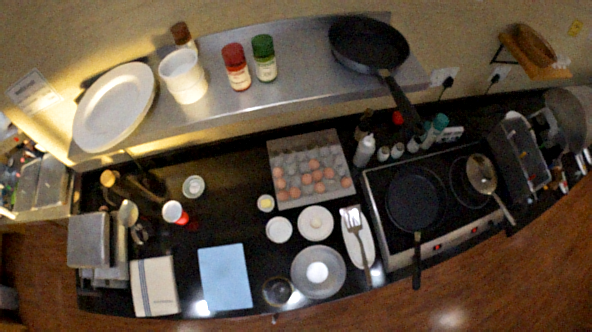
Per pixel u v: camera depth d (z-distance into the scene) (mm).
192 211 947
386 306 1465
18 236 1704
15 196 892
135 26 506
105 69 576
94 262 686
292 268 765
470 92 1070
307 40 606
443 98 1081
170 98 540
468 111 1110
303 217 897
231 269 835
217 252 866
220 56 595
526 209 833
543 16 583
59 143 773
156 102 539
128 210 852
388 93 546
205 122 513
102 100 537
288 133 1067
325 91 522
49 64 474
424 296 1462
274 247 873
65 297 1456
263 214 932
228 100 524
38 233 1745
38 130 664
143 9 474
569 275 1189
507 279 1388
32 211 865
